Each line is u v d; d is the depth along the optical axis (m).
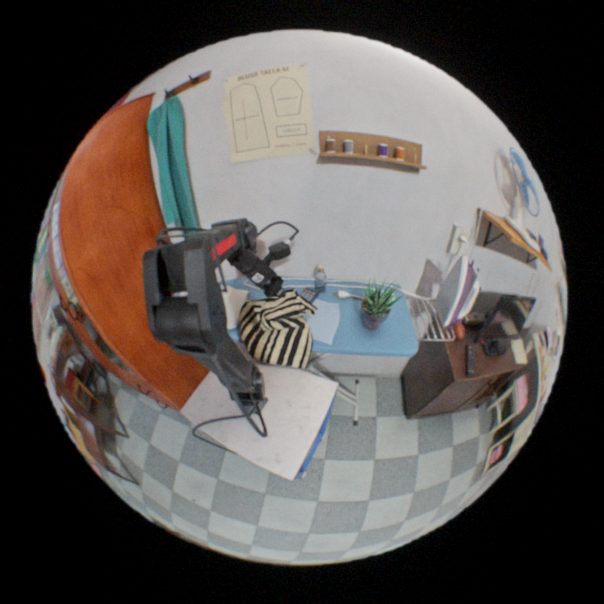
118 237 0.531
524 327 0.811
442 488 0.548
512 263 0.594
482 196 0.480
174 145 0.498
